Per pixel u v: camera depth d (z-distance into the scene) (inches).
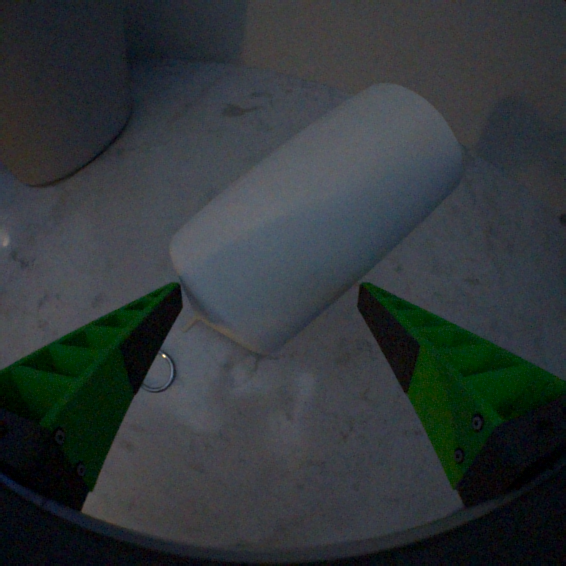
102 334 3.06
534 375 2.12
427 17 9.84
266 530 8.85
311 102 16.66
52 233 11.98
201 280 3.94
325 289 4.36
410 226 4.59
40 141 9.49
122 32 9.49
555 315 13.63
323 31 13.49
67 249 11.81
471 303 13.05
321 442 10.37
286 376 11.13
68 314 10.84
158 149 14.20
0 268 10.95
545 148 13.10
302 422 10.58
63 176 12.74
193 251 4.06
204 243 4.05
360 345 11.81
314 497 9.54
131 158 13.87
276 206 3.93
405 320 3.51
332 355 11.57
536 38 6.52
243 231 3.95
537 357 12.47
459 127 16.19
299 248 3.94
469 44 10.11
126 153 13.98
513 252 14.65
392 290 12.78
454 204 15.10
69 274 11.43
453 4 8.08
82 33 6.55
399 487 9.84
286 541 8.71
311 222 3.91
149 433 9.76
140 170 13.63
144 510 8.51
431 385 2.61
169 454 9.58
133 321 3.35
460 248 14.07
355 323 12.10
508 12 6.27
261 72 17.55
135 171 13.59
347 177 3.88
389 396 11.20
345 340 11.82
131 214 12.73
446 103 15.00
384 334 3.92
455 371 2.32
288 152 4.22
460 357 2.68
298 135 4.46
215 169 14.00
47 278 11.21
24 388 2.01
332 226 3.95
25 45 4.52
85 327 3.08
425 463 10.27
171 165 13.88
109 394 2.46
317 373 11.28
